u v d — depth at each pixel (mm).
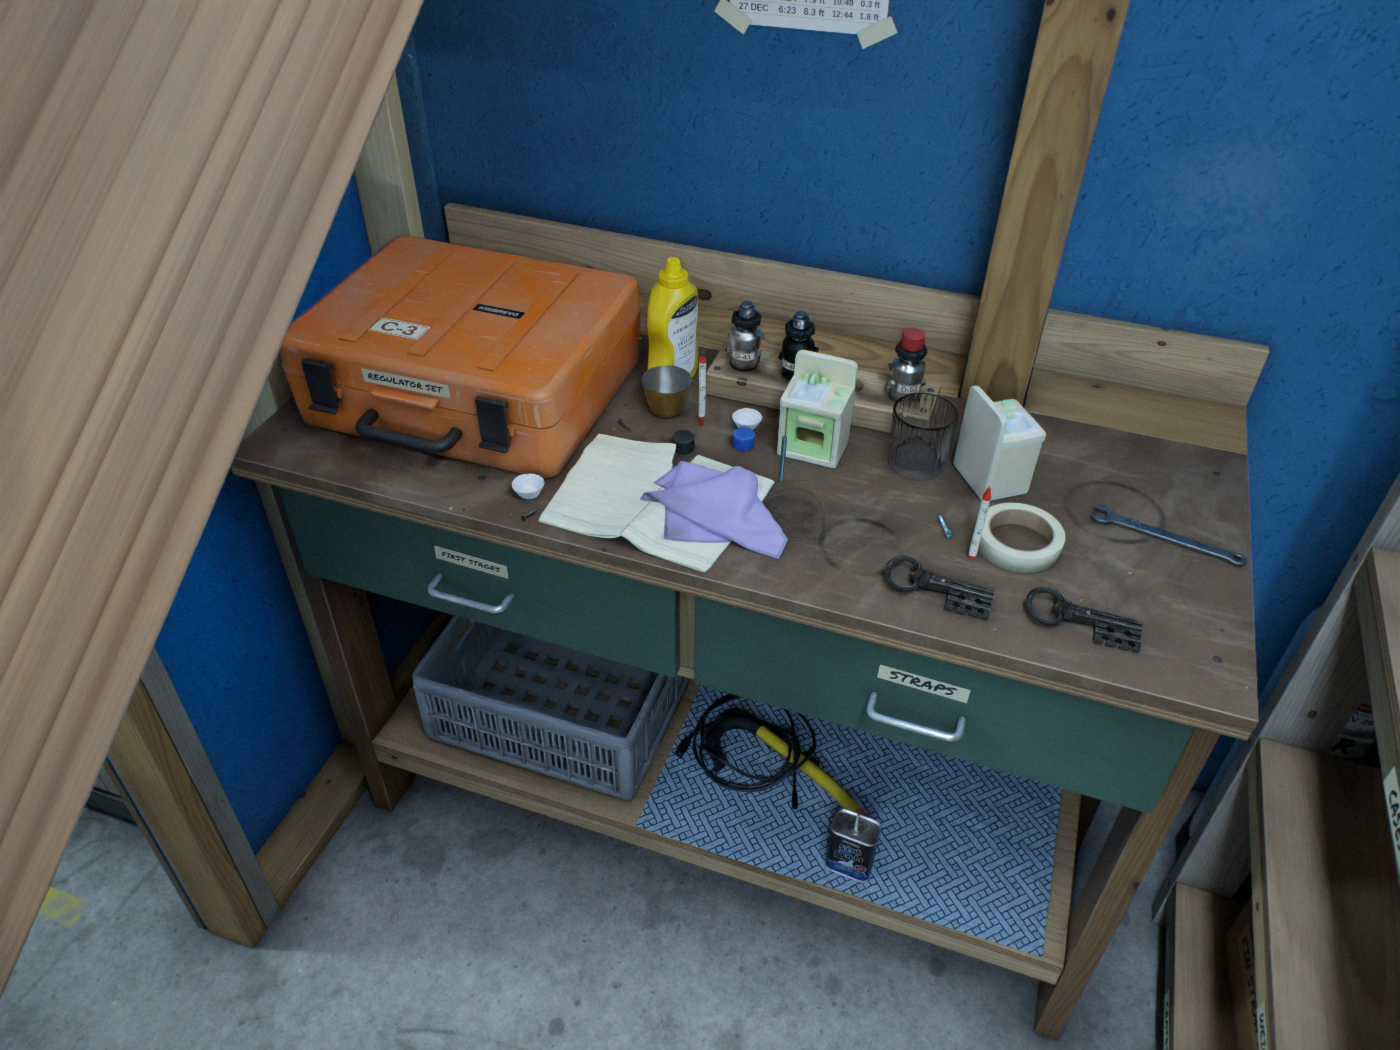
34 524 132
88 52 125
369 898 1920
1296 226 1402
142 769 1523
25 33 117
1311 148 1341
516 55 1621
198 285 149
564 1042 1736
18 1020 1761
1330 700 1466
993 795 1834
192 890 1765
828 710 1395
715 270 1710
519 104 1670
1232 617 1237
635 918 1895
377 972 1820
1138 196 1444
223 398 158
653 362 1539
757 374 1536
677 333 1510
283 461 1436
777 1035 1747
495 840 2009
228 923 1806
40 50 119
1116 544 1328
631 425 1505
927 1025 1762
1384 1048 1226
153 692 1461
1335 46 1268
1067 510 1376
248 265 157
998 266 1421
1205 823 1712
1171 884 1828
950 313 1618
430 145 1775
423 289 1504
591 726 1921
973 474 1393
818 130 1534
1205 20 1294
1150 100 1367
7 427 126
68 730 146
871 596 1256
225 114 146
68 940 1861
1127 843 1387
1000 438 1317
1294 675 1462
